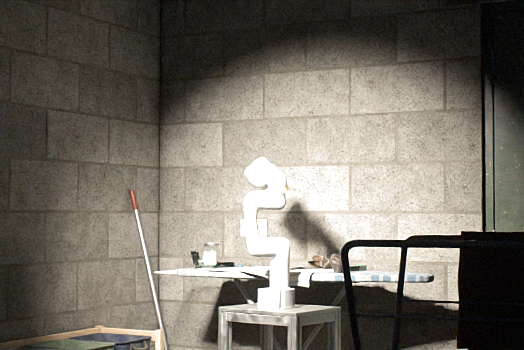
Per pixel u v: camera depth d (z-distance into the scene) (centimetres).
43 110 426.4
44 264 425.4
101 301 460.0
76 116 446.0
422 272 436.3
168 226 500.3
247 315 392.1
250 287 476.8
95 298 456.0
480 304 239.6
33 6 421.8
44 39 427.8
